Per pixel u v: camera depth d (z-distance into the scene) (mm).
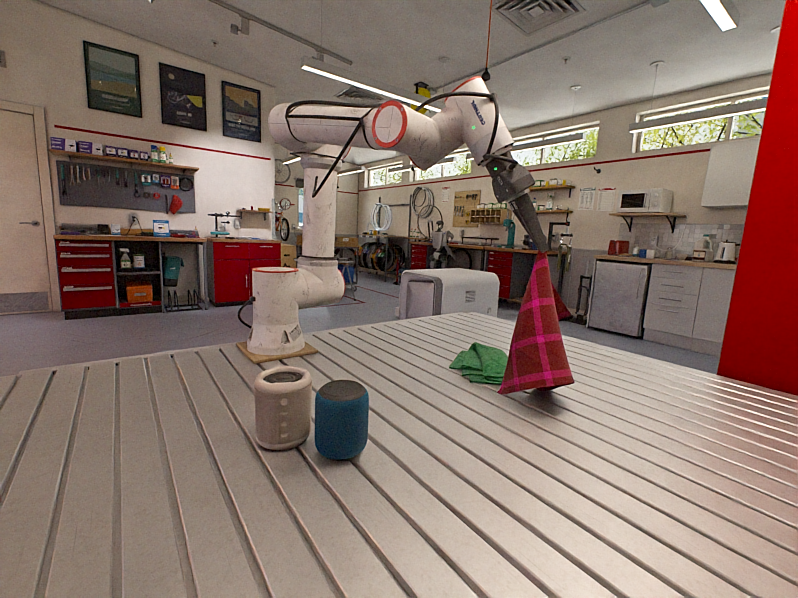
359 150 8318
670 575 375
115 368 854
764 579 375
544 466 545
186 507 435
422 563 375
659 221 4455
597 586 359
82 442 552
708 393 843
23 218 3989
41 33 3866
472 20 3352
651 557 395
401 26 3560
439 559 381
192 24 3934
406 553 386
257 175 5359
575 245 5290
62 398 683
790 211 872
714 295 3631
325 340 1112
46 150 4004
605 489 500
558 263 5067
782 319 892
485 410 711
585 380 888
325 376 862
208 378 800
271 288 927
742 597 355
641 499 486
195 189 4916
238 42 4199
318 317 4563
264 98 5262
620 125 4736
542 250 731
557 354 707
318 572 360
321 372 878
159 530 401
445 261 6472
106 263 4031
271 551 381
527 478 516
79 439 559
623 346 3900
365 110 708
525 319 738
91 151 4075
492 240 6457
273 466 517
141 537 391
